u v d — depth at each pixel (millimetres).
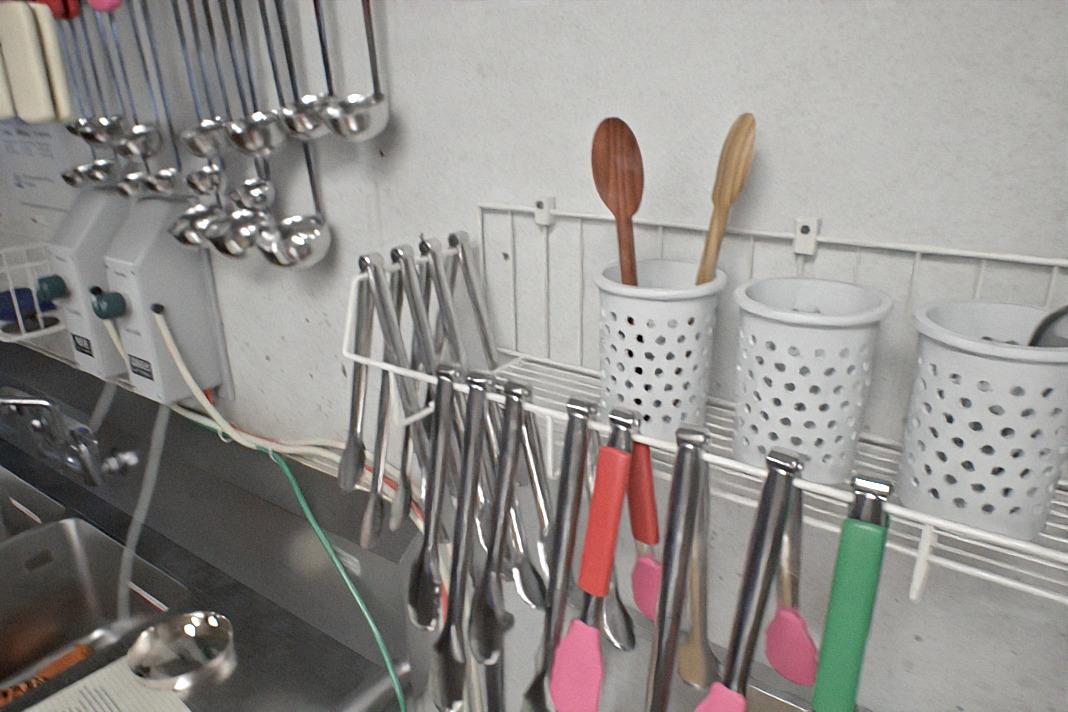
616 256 730
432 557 633
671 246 703
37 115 668
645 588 631
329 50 890
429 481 627
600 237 746
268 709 1043
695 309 582
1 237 1665
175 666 1121
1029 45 502
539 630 983
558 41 708
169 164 1171
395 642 1072
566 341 811
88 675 1109
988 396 454
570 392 830
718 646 806
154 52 1047
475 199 827
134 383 1219
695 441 486
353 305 687
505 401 575
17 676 1492
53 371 1644
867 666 715
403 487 925
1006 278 551
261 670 1113
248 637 1181
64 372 1624
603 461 522
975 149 538
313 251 924
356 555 1063
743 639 472
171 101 1116
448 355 928
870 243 587
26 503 1704
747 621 470
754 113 622
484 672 1084
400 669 1068
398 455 1049
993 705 654
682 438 490
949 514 492
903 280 593
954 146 545
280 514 1157
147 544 1427
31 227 1545
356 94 886
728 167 578
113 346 1288
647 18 651
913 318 498
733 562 770
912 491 515
